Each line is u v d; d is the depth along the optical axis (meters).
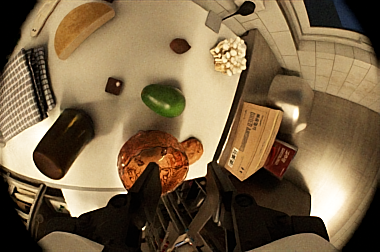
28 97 0.056
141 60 0.201
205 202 0.590
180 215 0.841
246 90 0.413
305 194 0.472
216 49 0.249
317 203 0.390
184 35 0.224
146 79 0.221
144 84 0.223
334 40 0.148
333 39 0.149
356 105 0.240
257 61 0.398
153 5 0.159
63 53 0.094
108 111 0.199
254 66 0.396
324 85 0.411
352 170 0.220
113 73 0.180
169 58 0.229
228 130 0.449
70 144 0.108
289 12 0.201
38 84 0.074
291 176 0.652
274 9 0.199
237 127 0.459
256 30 0.340
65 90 0.133
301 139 0.640
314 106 0.561
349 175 0.232
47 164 0.066
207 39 0.256
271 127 0.396
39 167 0.058
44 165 0.063
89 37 0.125
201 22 0.229
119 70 0.185
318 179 0.452
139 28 0.170
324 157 0.452
